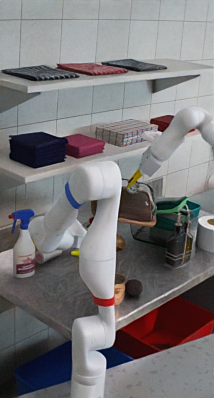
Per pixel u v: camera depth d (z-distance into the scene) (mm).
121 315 1861
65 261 2189
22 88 1736
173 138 1798
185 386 1728
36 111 2163
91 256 1389
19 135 1978
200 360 1860
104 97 2426
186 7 2664
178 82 2552
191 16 2715
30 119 2152
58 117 2259
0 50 1949
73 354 1497
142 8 2433
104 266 1397
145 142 2327
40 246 1571
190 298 3065
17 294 1933
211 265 2246
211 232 2331
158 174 2904
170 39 2646
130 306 1917
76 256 2235
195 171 3169
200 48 2852
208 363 1846
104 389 1690
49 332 2626
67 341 2487
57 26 2108
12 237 2242
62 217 1462
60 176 2371
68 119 2305
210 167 3282
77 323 1455
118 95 2490
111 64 2245
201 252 2351
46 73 1915
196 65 2496
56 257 2214
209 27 2857
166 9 2557
